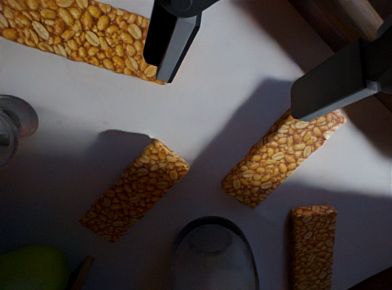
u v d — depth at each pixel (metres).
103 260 0.274
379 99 0.208
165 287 0.296
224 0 0.177
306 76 0.118
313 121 0.201
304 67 0.198
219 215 0.255
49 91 0.199
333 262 0.288
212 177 0.236
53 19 0.166
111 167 0.228
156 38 0.080
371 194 0.251
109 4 0.176
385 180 0.244
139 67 0.179
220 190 0.243
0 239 0.256
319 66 0.111
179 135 0.218
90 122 0.210
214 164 0.231
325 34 0.179
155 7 0.068
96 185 0.235
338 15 0.156
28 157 0.221
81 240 0.262
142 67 0.179
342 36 0.166
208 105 0.208
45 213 0.246
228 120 0.214
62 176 0.230
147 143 0.220
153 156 0.208
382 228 0.269
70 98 0.201
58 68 0.192
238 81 0.201
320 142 0.209
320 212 0.241
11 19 0.166
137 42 0.173
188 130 0.216
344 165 0.236
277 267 0.289
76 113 0.207
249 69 0.197
